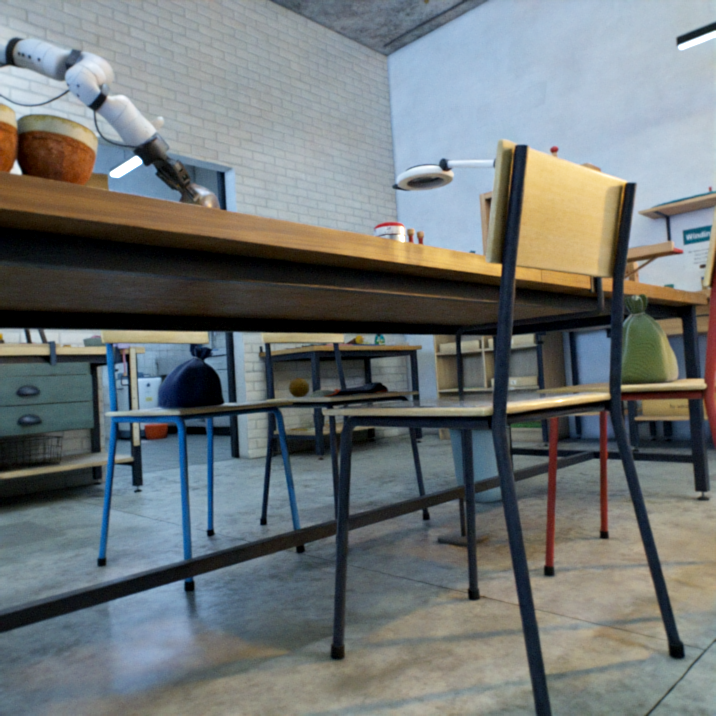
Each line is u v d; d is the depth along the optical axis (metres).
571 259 1.015
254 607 1.430
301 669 1.106
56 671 1.156
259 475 3.540
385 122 5.632
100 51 3.810
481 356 5.033
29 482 3.368
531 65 4.695
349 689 1.024
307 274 1.043
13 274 0.994
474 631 1.225
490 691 0.991
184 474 1.608
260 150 4.618
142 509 2.716
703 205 3.803
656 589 1.082
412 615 1.326
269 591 1.535
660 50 4.050
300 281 1.031
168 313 1.607
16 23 3.482
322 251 0.965
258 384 4.462
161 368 7.434
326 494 2.815
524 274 1.386
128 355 3.217
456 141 5.185
